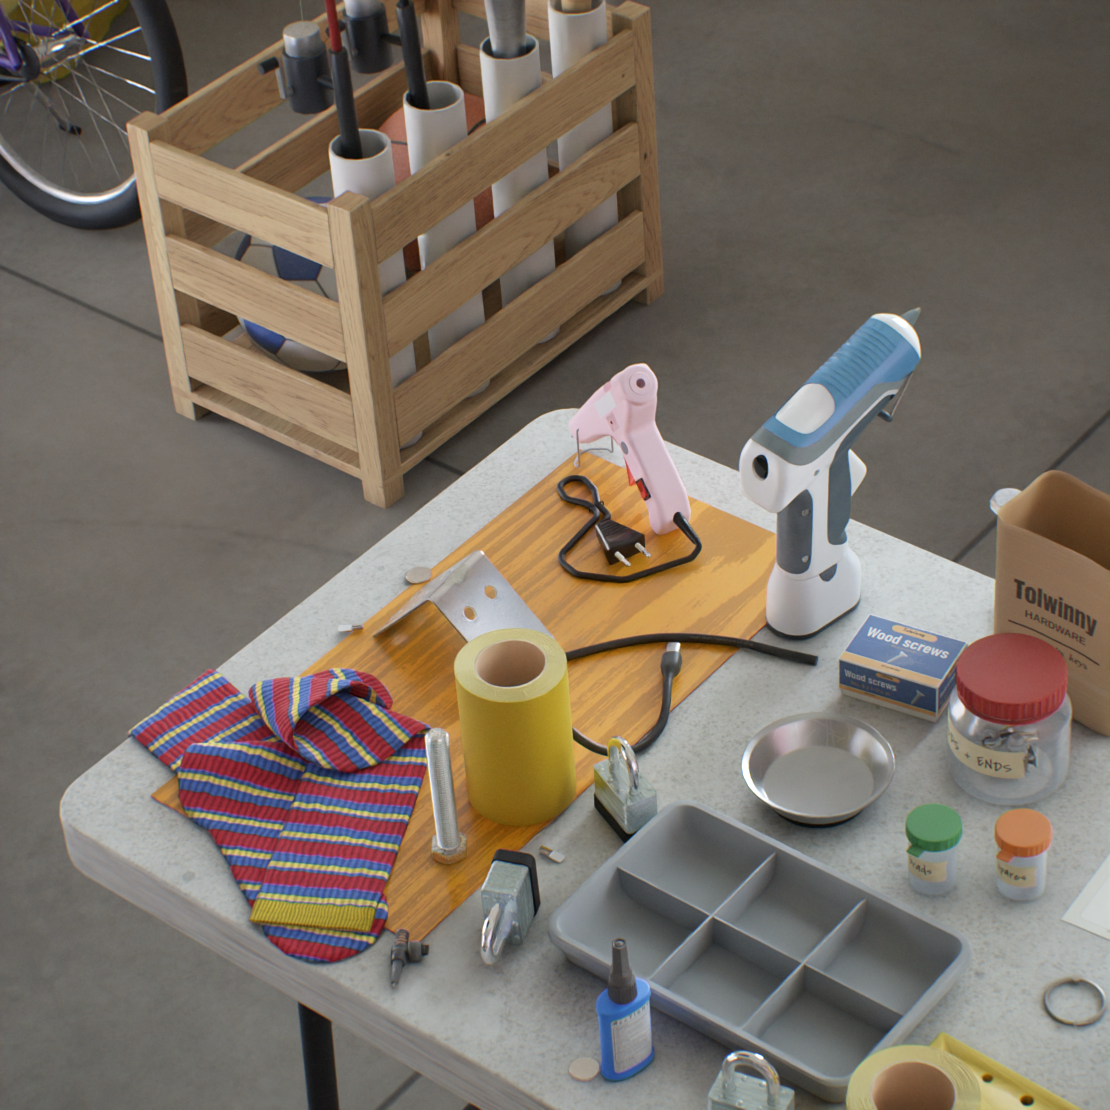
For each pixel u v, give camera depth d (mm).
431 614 2322
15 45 4049
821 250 4046
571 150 3784
